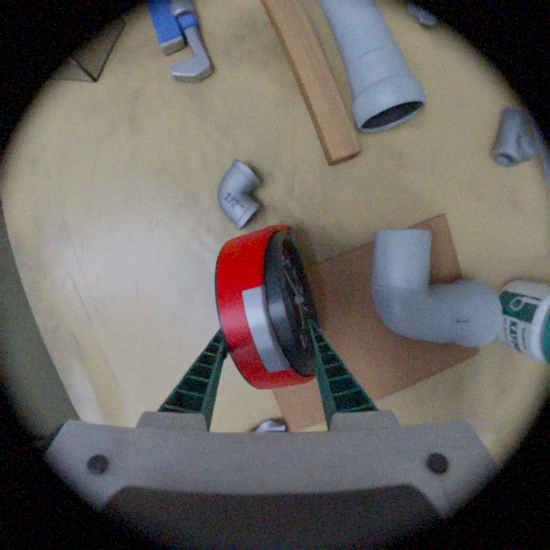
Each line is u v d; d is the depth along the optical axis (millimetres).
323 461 69
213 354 137
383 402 285
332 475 65
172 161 249
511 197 264
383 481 63
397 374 277
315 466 67
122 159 247
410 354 274
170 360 272
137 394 275
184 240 258
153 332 268
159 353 271
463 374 285
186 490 60
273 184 255
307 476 65
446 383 286
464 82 248
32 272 256
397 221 263
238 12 233
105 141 244
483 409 293
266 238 167
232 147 250
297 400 276
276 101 246
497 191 262
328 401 110
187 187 253
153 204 253
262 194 256
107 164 247
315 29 238
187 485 61
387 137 253
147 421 92
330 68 243
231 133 248
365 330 270
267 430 266
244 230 259
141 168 249
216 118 246
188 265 261
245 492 61
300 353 150
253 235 174
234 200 229
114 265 259
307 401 277
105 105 240
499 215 266
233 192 229
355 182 257
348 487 62
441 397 288
